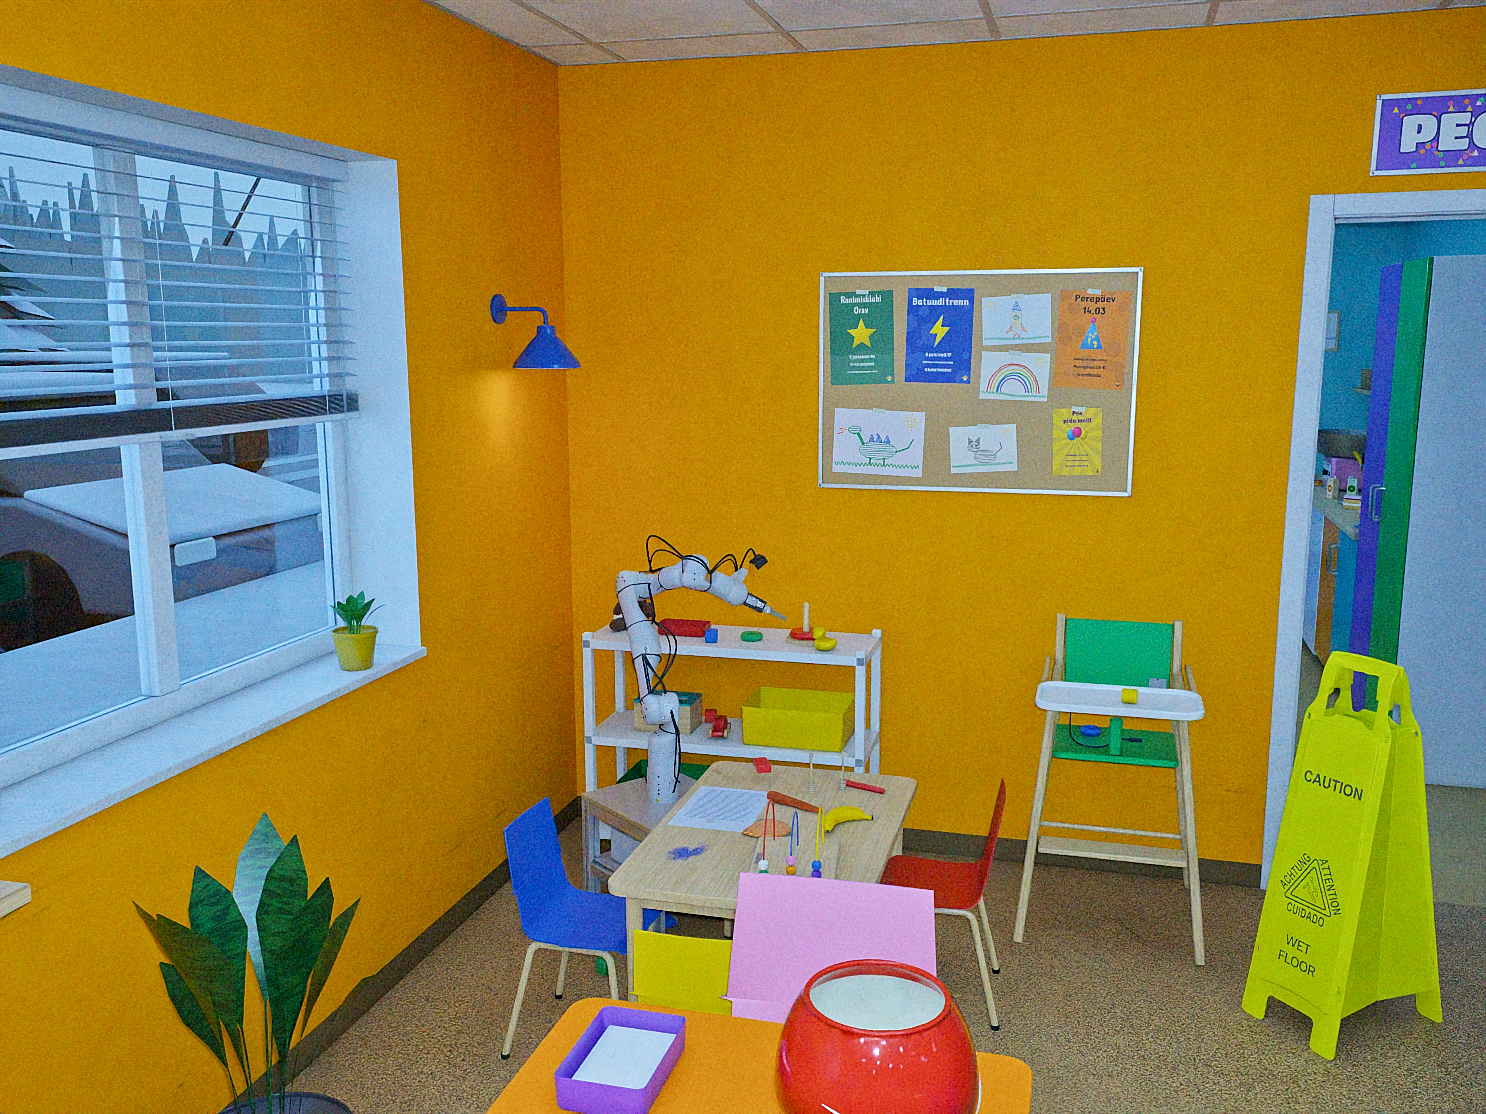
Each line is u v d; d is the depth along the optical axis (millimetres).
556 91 4342
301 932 2250
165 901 2676
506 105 3993
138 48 2504
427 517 3629
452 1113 2999
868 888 2263
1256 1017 3410
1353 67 3739
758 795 3536
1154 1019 3400
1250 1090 3092
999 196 4045
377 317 3489
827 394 4277
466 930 3897
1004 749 4336
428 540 3640
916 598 4328
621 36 3920
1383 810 3212
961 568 4271
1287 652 4039
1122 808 4266
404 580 3603
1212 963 3698
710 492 4454
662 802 3938
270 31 2882
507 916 3988
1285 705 4067
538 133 4221
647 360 4433
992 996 3345
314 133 3050
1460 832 4665
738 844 3203
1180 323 3970
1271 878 3410
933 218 4108
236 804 2879
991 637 4284
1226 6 3602
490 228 3923
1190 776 3669
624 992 3531
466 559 3864
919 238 4129
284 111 2939
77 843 2439
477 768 3996
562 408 4498
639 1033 1885
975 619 4288
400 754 3547
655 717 3883
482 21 3737
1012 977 3612
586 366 4495
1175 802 4218
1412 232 7697
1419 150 3719
